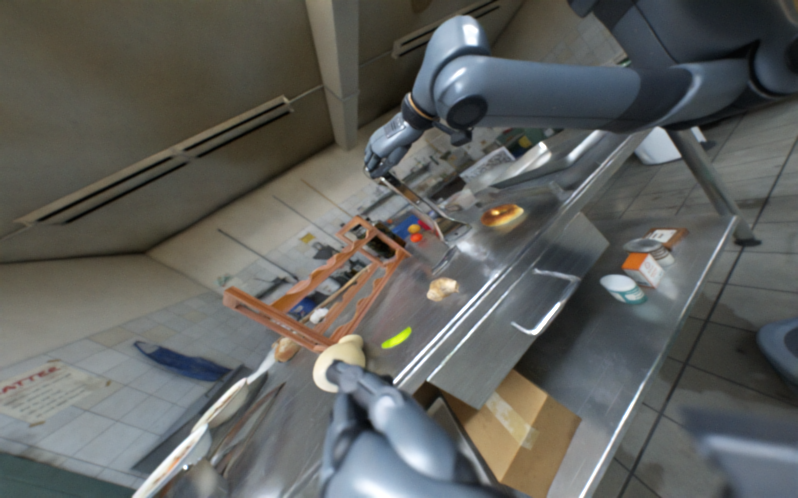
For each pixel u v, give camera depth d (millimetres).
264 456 266
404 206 3495
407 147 307
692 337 553
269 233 2876
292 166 2974
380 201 3391
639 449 459
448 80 173
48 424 1017
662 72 178
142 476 1057
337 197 3177
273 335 2634
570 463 406
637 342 497
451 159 3832
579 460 402
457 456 86
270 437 295
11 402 1005
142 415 1252
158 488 300
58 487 890
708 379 480
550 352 602
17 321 1267
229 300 345
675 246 620
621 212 1120
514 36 3635
